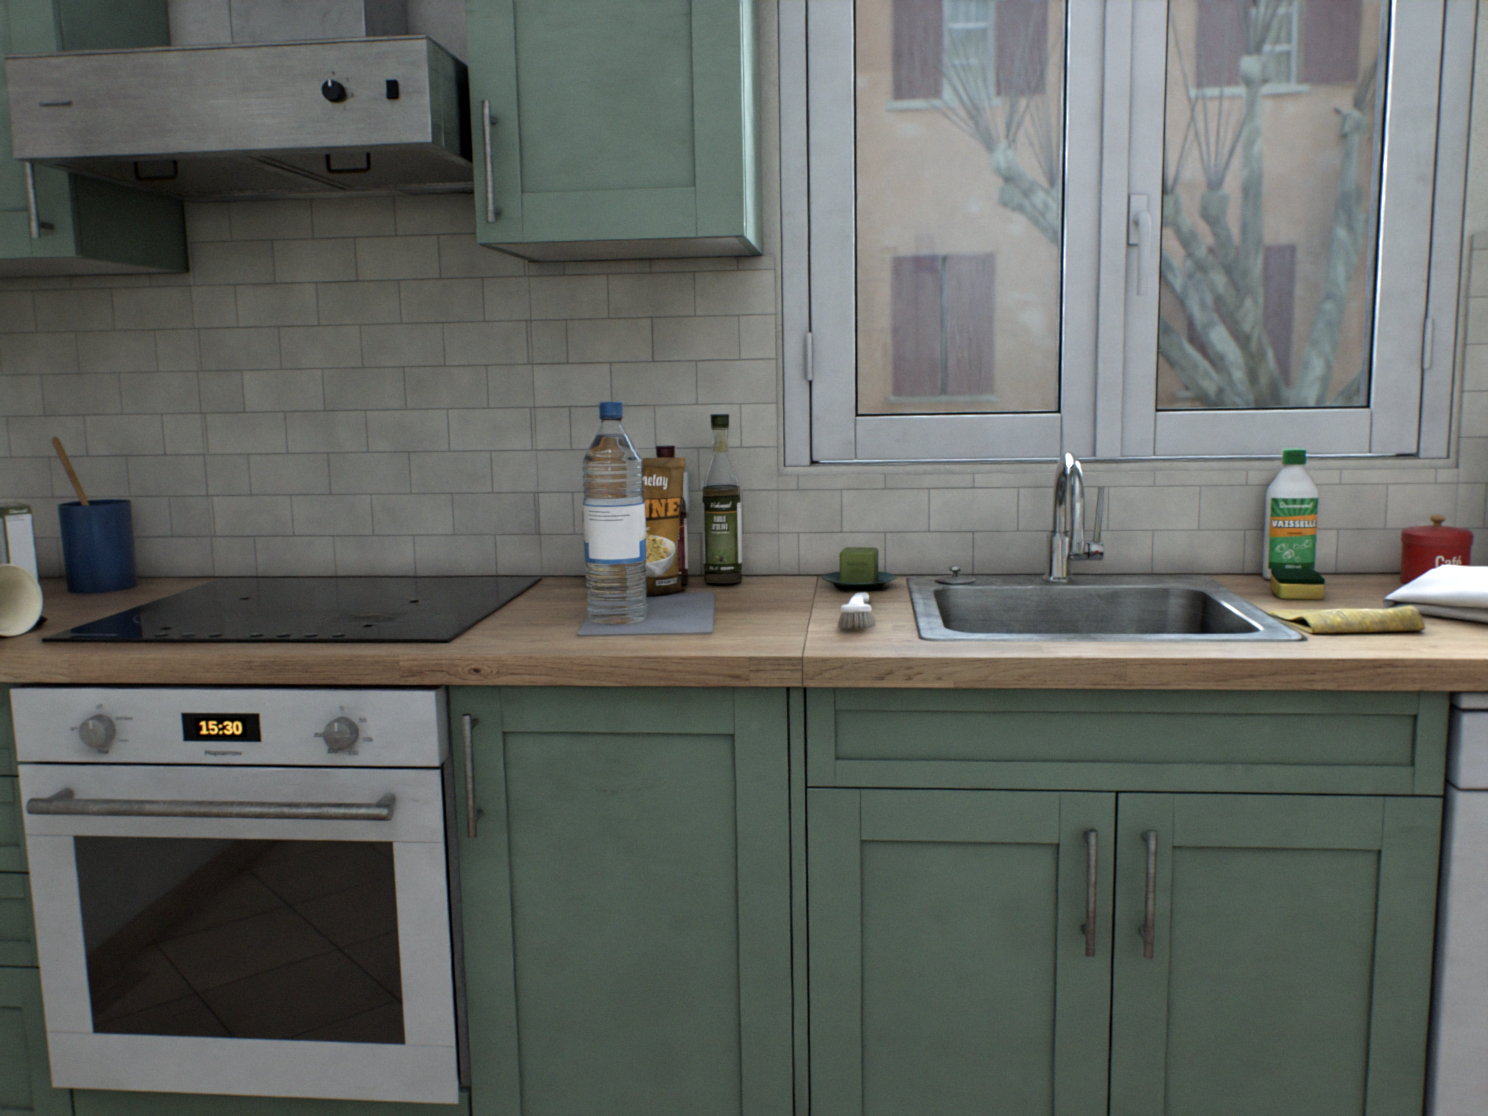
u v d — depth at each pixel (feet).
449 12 7.008
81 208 6.350
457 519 7.400
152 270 7.189
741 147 5.902
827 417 7.143
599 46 5.925
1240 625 5.878
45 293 7.449
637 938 5.662
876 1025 5.609
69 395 7.529
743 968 5.604
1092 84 6.737
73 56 5.662
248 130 5.631
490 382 7.258
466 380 7.271
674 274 7.060
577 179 6.027
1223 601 6.187
